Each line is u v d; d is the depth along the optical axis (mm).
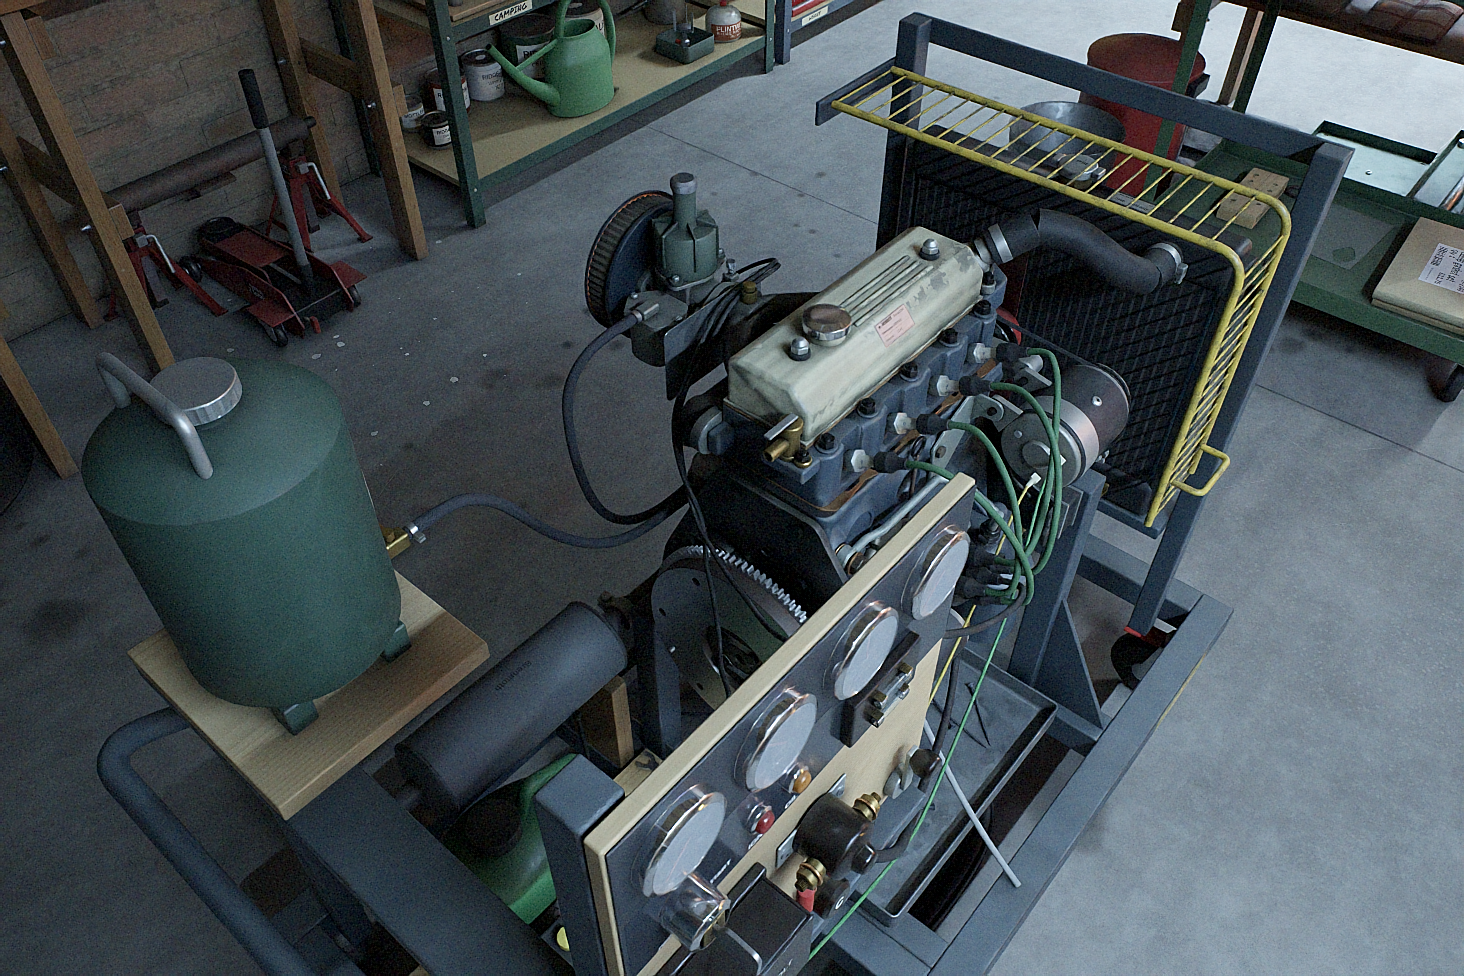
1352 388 2402
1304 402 2370
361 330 2560
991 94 3384
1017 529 1037
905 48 1398
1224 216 2612
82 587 2020
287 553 752
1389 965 1534
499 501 1036
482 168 2840
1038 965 1535
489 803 1207
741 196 2970
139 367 2467
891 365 1110
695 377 1262
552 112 3032
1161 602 1639
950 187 1444
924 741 1545
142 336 2313
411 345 2520
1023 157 1381
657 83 3177
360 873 809
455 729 1238
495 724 1252
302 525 749
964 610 1337
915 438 1152
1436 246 2466
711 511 1176
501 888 1176
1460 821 1685
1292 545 2082
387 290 2671
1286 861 1641
